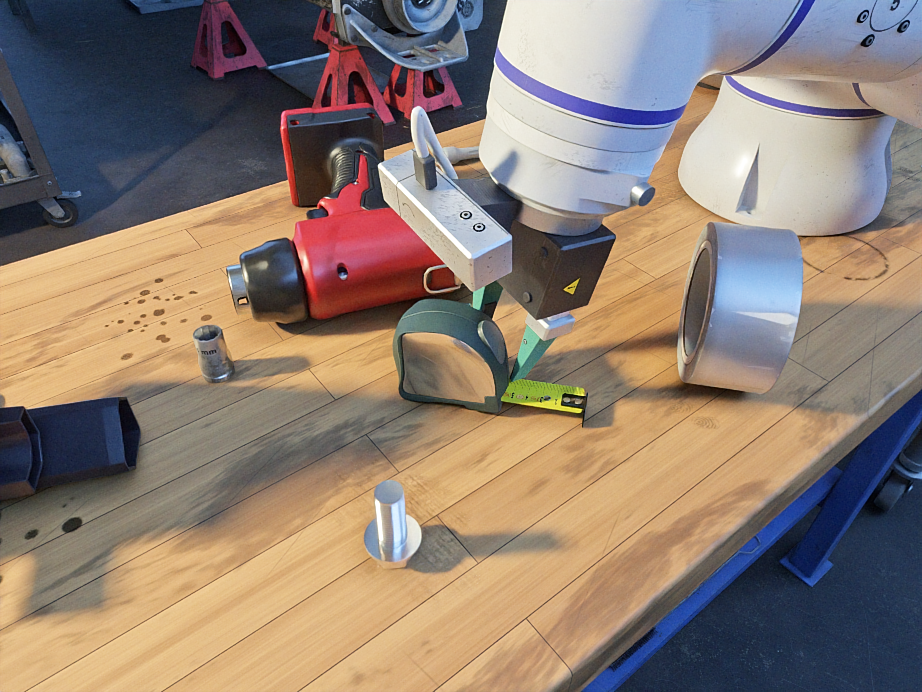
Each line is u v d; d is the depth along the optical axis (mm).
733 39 310
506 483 425
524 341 432
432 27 2520
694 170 687
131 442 439
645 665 1196
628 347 525
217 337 468
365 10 2434
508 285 410
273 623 356
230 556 385
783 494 433
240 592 369
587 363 510
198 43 3256
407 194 347
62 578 374
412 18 2480
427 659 343
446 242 331
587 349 522
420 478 427
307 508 409
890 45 349
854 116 591
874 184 634
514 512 409
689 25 290
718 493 422
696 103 890
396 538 367
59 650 345
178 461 435
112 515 404
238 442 447
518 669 340
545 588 373
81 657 342
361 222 528
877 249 633
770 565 1347
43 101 2999
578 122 314
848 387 495
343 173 608
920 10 337
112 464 404
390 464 435
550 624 357
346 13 2373
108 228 2237
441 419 465
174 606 362
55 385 485
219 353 475
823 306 567
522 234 388
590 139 319
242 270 494
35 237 2189
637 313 557
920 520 1433
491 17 4053
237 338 526
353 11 2393
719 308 419
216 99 3059
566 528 401
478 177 730
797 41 324
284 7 4131
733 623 1256
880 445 1087
